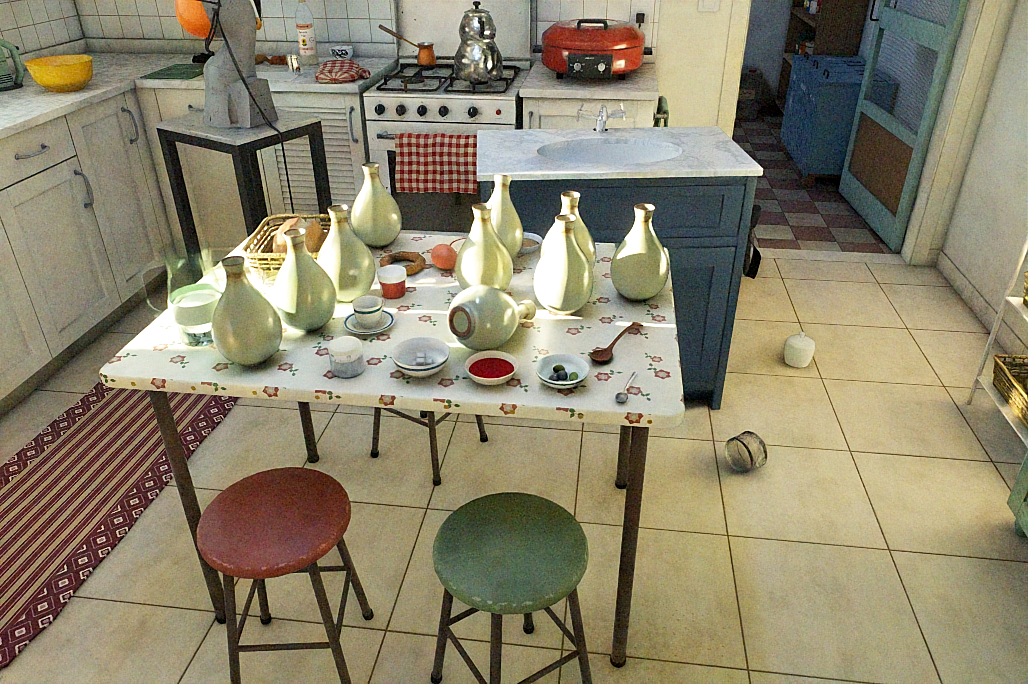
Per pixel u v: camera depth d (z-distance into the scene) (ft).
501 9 10.628
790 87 16.526
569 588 4.443
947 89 10.808
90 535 6.842
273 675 5.632
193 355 4.863
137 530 6.937
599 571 6.486
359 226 6.147
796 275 11.540
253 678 5.611
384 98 9.665
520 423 8.320
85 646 5.859
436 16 10.783
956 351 9.593
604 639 5.892
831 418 8.373
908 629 5.959
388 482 7.488
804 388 8.885
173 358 4.832
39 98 9.033
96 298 9.607
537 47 10.008
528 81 9.737
